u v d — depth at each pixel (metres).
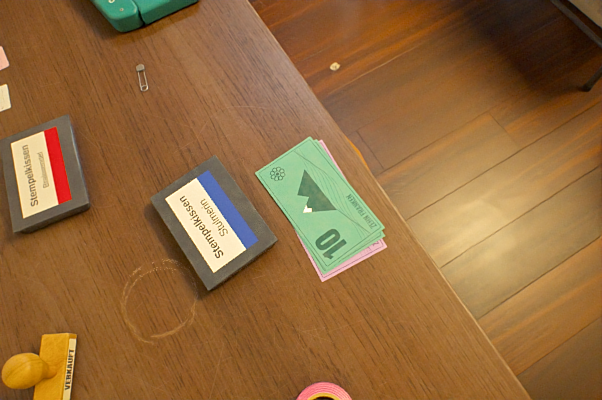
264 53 0.510
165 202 0.431
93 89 0.505
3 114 0.500
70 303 0.416
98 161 0.470
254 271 0.417
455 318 0.392
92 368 0.393
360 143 1.370
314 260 0.417
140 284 0.419
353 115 1.408
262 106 0.484
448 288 0.402
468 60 1.461
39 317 0.412
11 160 0.459
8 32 0.545
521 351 1.127
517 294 1.179
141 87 0.500
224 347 0.394
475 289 1.190
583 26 1.287
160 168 0.463
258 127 0.474
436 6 1.552
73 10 0.552
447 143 1.354
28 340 0.405
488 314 1.164
